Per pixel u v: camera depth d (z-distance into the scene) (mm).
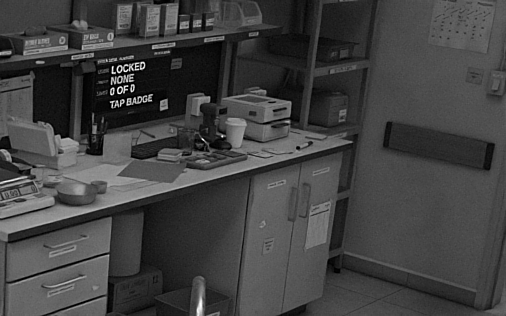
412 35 5538
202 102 5148
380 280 5983
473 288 5659
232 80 5580
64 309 4138
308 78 5287
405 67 5606
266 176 4796
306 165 4996
